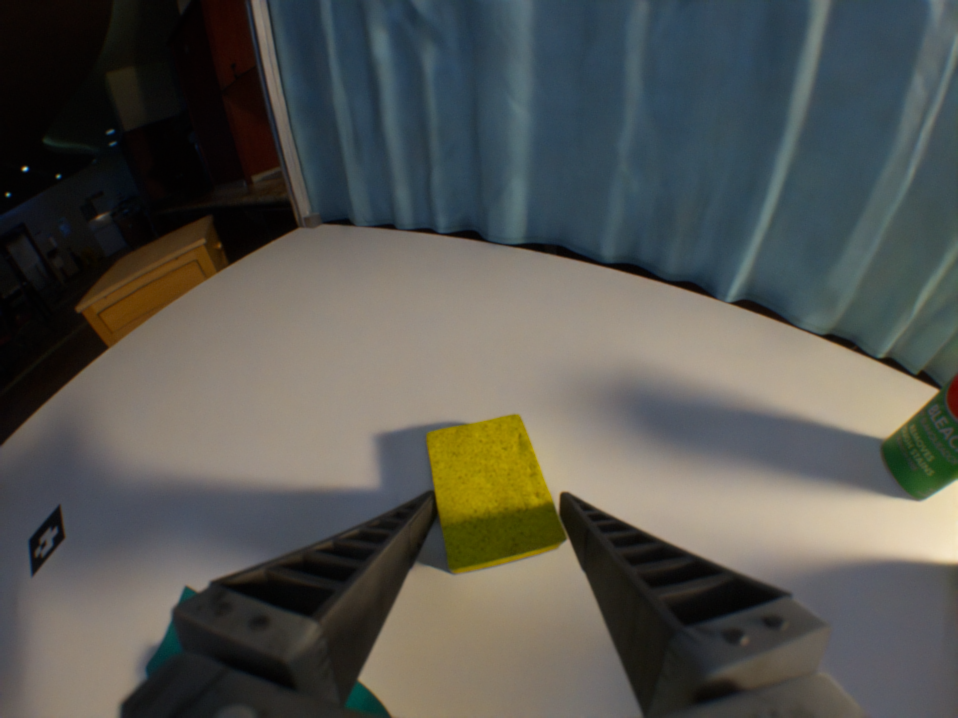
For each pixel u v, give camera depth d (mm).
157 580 112
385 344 274
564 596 125
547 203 388
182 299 395
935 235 122
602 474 174
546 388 229
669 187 289
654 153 281
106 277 575
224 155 1167
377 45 301
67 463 159
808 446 162
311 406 223
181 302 387
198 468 176
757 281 297
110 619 84
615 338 268
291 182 507
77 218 4479
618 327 279
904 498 107
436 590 130
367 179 475
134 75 1704
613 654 100
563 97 287
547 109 304
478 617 120
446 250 421
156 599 103
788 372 221
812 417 180
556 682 94
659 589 55
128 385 244
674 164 270
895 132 106
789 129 172
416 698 90
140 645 80
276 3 289
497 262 386
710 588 51
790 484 145
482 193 403
